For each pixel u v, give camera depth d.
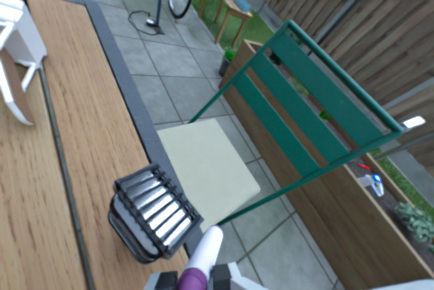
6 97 0.154
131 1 1.826
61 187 0.174
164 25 1.868
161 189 0.076
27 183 0.164
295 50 0.464
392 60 2.562
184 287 0.078
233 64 1.453
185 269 0.090
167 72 1.471
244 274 0.886
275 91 0.496
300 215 1.255
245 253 0.946
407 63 2.446
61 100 0.221
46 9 0.291
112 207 0.066
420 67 2.361
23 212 0.153
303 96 1.369
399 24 2.444
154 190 0.068
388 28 2.516
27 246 0.143
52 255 0.147
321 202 1.104
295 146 0.474
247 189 0.572
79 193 0.178
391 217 0.976
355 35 2.823
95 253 0.160
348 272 1.066
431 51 2.278
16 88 0.176
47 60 0.242
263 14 4.045
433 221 2.267
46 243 0.149
